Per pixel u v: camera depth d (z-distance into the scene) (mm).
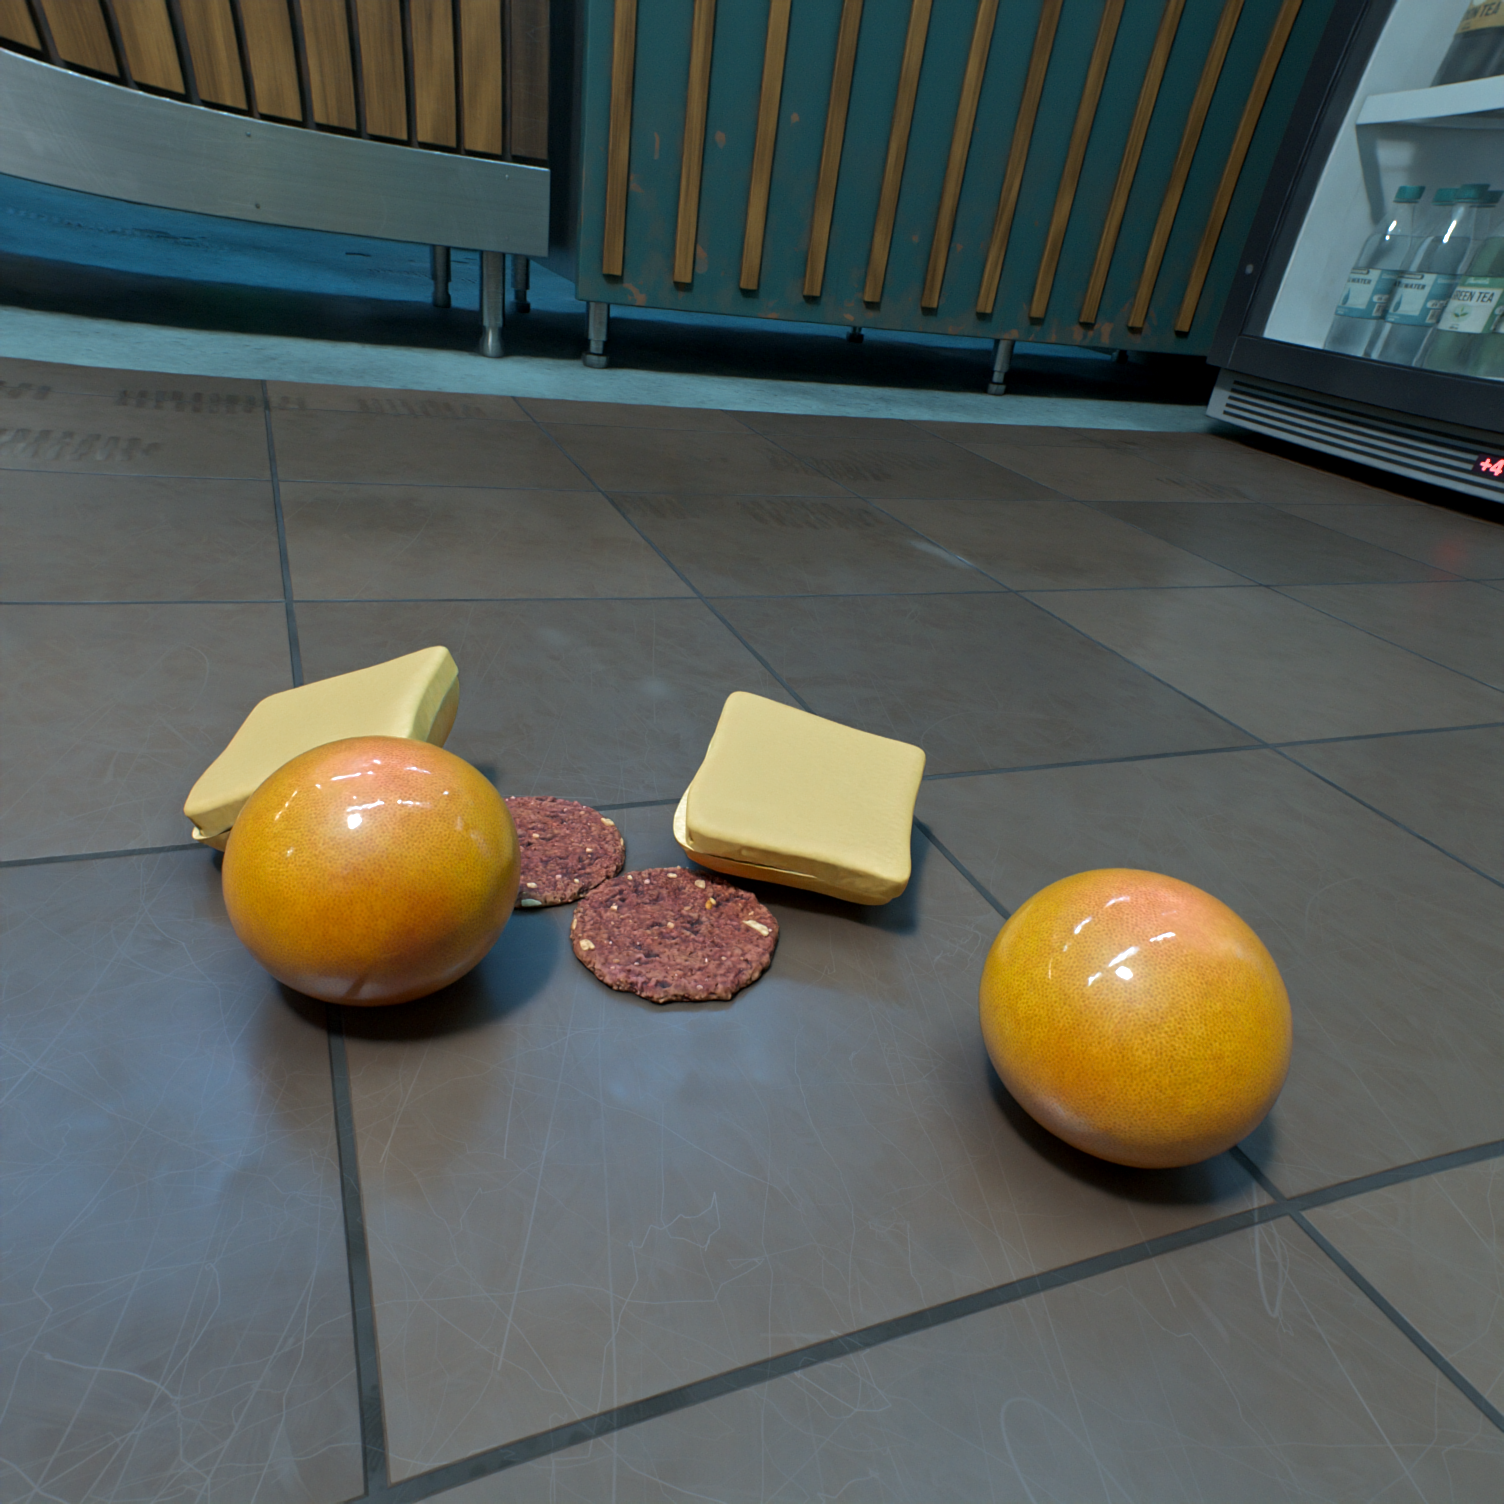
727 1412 289
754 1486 274
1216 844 599
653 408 1493
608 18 1454
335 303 1940
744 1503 271
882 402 1785
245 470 983
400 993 376
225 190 1399
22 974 398
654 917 462
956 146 1699
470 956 385
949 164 1710
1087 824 601
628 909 465
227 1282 304
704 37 1498
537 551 894
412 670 491
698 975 432
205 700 596
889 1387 301
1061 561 1070
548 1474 271
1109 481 1442
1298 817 641
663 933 454
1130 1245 354
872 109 1634
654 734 630
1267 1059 341
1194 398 2316
